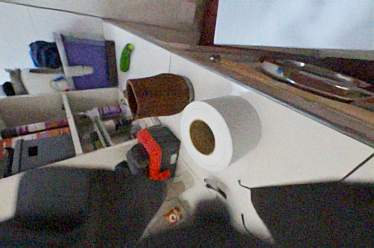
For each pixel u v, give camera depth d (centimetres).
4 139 64.0
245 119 28.5
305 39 20.8
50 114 89.8
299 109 25.6
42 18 87.1
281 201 7.7
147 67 66.1
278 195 7.9
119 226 6.7
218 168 29.4
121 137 100.9
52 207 5.2
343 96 42.0
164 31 133.7
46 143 59.1
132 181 7.6
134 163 51.3
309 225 5.9
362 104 42.5
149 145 52.6
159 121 68.4
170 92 39.2
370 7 16.0
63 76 86.6
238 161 38.7
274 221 8.2
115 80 104.9
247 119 28.9
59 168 5.4
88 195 5.2
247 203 39.7
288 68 49.4
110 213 6.2
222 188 43.5
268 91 30.1
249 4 25.3
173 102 40.3
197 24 149.8
